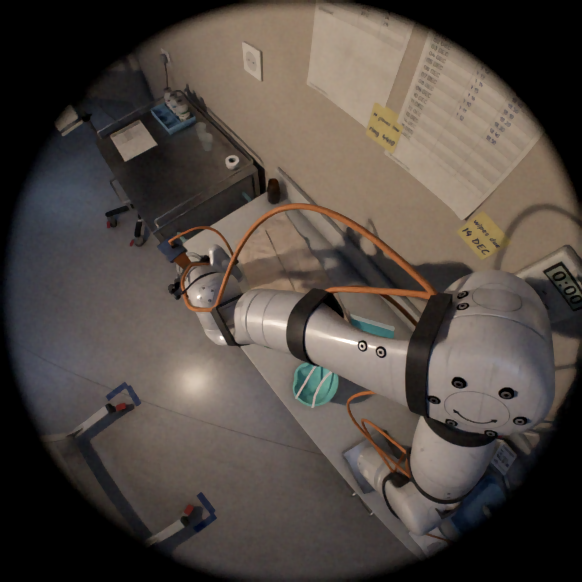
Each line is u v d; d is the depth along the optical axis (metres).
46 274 1.720
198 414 1.508
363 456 0.655
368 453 0.647
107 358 1.571
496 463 0.660
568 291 0.329
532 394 0.123
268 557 1.268
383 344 0.178
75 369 1.530
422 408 0.173
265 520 1.341
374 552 1.299
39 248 1.782
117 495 1.312
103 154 0.965
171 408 1.508
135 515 1.284
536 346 0.131
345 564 1.269
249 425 1.508
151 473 1.378
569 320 0.378
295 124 0.675
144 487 1.348
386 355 0.176
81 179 2.008
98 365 1.552
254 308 0.282
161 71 1.194
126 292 1.719
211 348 1.638
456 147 0.383
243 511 1.350
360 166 0.589
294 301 0.260
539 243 0.362
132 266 1.782
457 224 0.475
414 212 0.546
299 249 0.885
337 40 0.411
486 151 0.348
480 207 0.415
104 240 1.834
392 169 0.521
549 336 0.144
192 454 1.433
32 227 1.838
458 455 0.243
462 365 0.142
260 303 0.281
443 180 0.441
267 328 0.267
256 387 1.580
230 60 0.698
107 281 1.735
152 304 1.704
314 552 1.292
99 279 1.736
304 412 0.728
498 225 0.406
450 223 0.487
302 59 0.505
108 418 1.456
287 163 0.837
